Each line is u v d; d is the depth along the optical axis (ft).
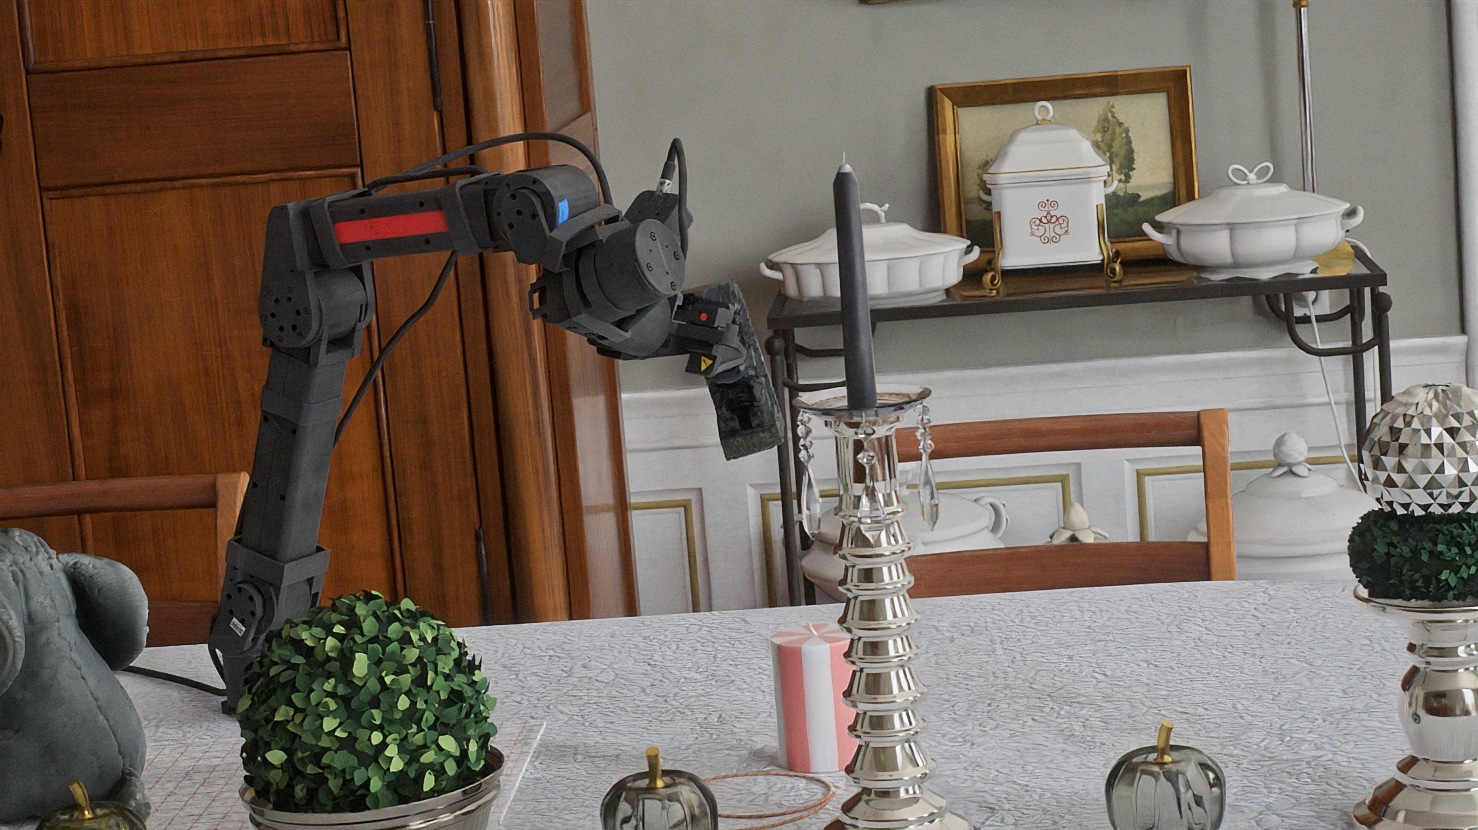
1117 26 15.162
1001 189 14.469
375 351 13.599
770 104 15.348
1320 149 15.195
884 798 6.976
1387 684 8.144
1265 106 15.178
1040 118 14.635
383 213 8.196
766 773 7.777
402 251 8.193
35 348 13.705
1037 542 15.620
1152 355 15.407
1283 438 14.730
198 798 7.960
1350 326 15.333
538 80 13.526
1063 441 9.717
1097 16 15.161
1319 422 15.383
